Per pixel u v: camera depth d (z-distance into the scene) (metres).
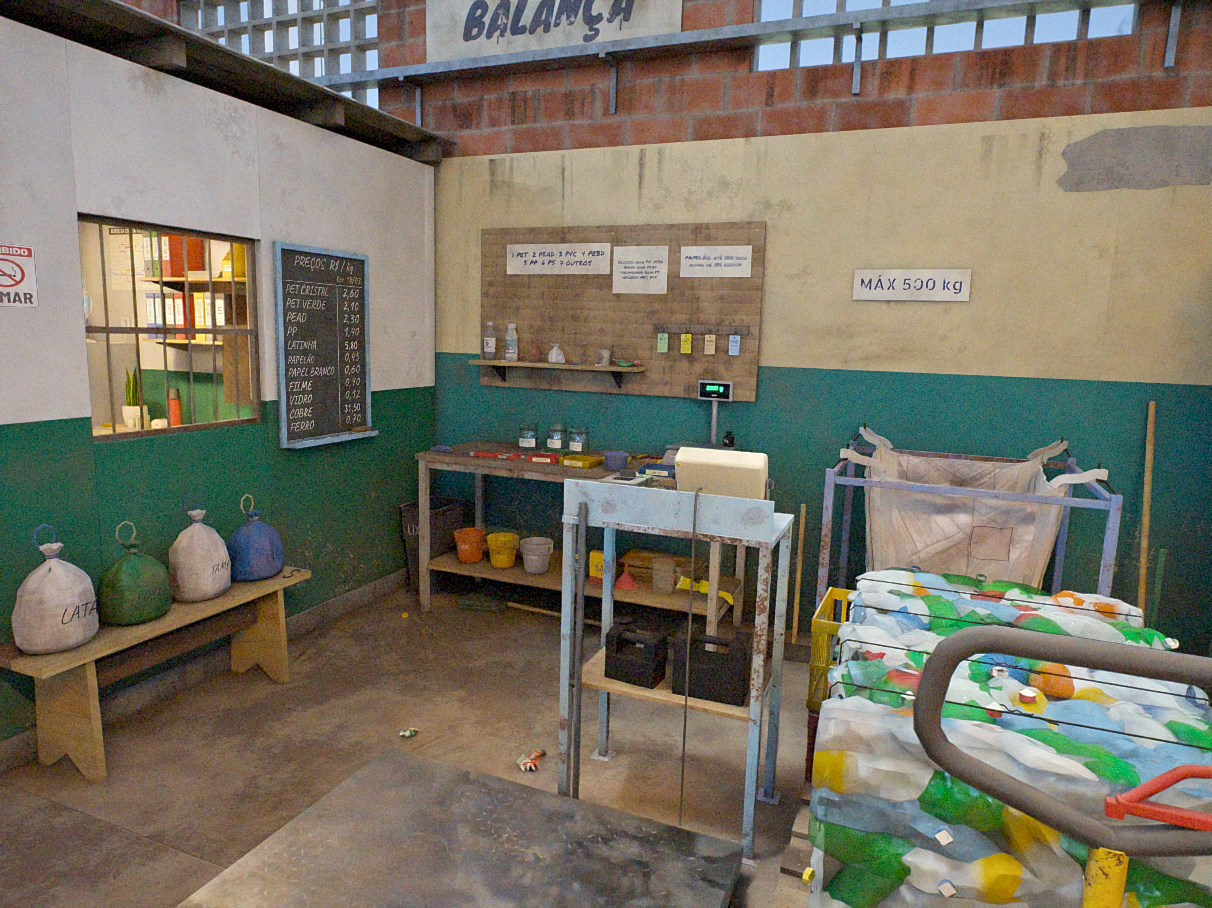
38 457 2.614
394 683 3.320
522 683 3.354
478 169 4.398
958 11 3.273
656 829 2.234
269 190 3.412
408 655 3.606
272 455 3.555
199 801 2.468
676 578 3.909
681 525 2.208
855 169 3.645
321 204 3.703
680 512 2.204
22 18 2.771
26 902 2.023
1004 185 3.421
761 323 3.903
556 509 4.485
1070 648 0.744
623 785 2.621
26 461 2.580
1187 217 3.187
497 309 4.437
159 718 2.973
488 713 3.085
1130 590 3.435
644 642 2.355
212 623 3.079
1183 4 3.116
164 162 2.943
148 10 5.203
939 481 3.450
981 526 2.820
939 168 3.510
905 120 3.551
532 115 4.247
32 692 2.661
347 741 2.848
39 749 2.648
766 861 2.262
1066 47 3.283
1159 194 3.213
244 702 3.117
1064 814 0.767
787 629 4.053
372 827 2.207
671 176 3.982
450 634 3.867
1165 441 3.314
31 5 2.639
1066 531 3.402
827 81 3.656
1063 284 3.384
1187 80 3.142
